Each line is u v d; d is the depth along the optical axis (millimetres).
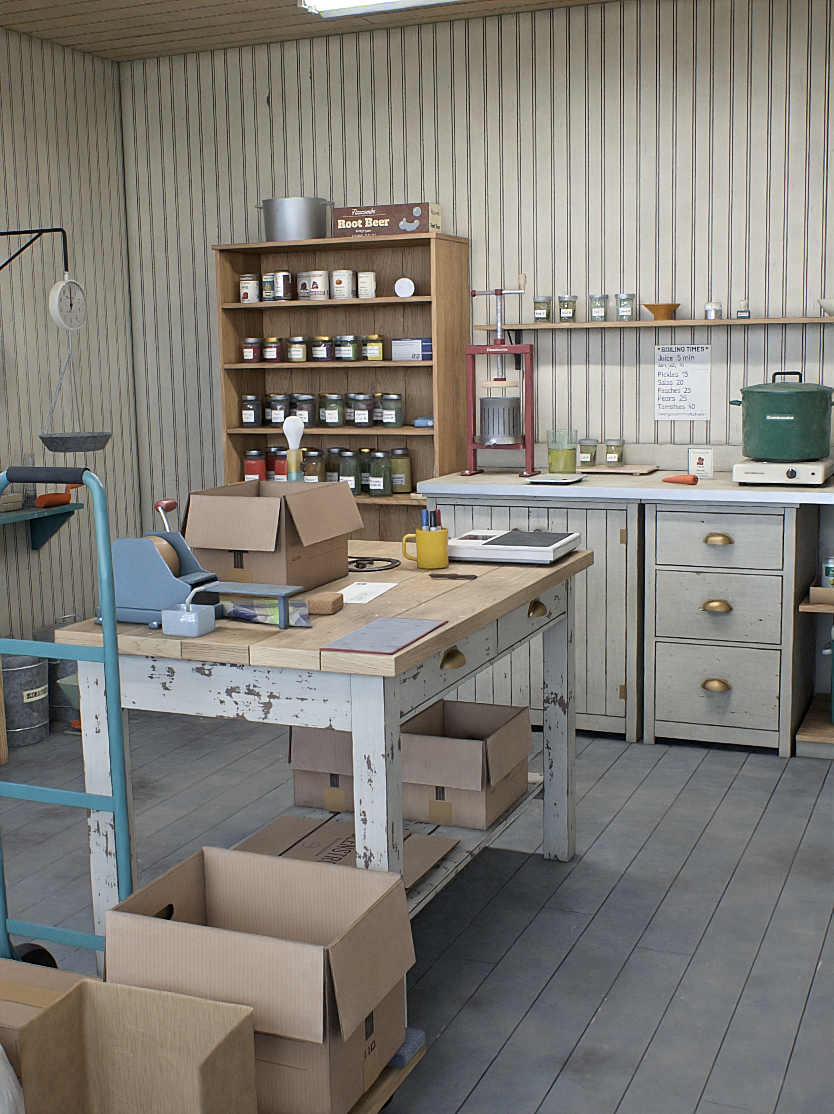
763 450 4480
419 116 5272
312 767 3398
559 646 3532
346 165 5425
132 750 4709
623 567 4599
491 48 5117
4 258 5162
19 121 5203
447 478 4944
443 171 5267
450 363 5145
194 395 5872
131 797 2801
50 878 3572
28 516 4981
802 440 4433
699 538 4480
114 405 5855
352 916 2419
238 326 5481
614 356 5110
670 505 4503
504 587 3051
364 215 5171
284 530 2937
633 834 3810
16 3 4734
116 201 5801
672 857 3633
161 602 2698
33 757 4647
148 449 6008
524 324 5053
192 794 4230
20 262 5248
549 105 5061
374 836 2509
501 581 3128
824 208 4730
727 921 3224
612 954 3064
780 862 3579
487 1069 2592
